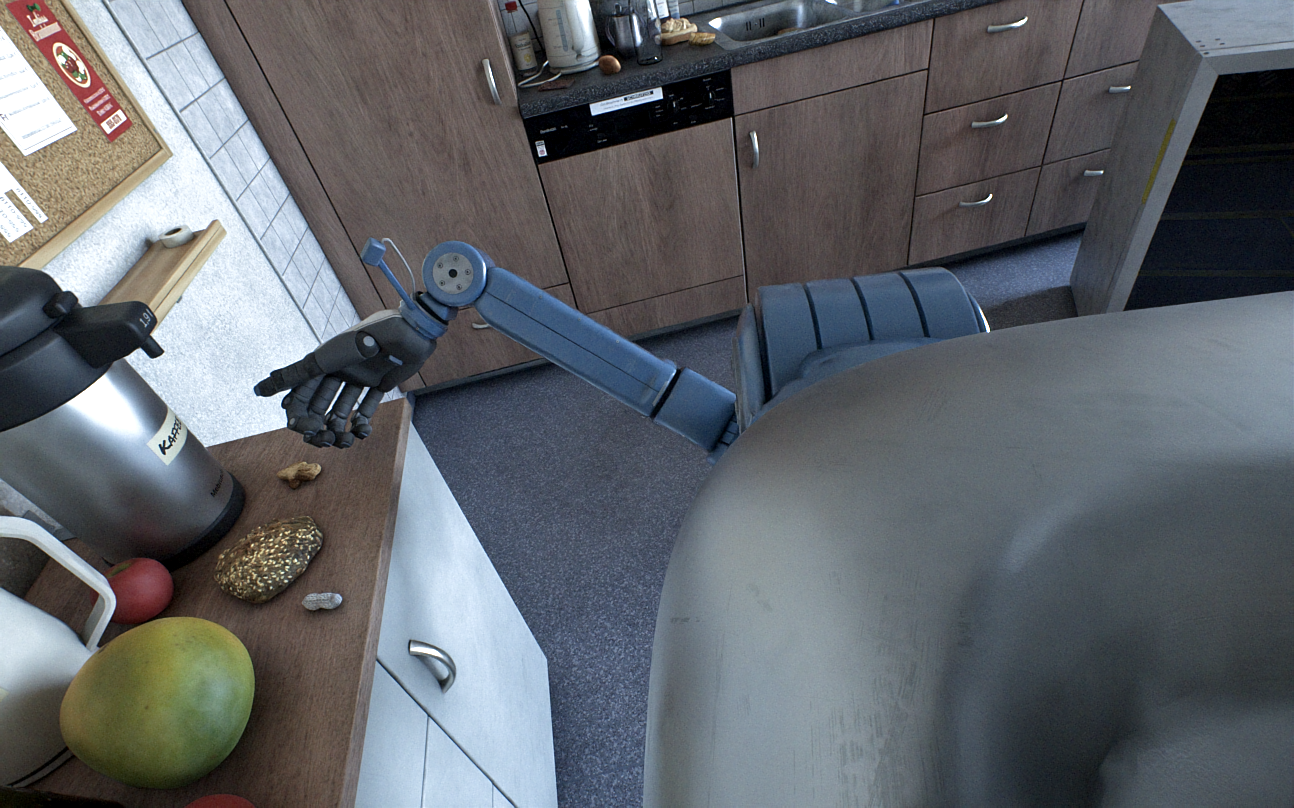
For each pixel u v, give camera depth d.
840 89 1.902
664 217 2.064
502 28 1.972
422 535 0.897
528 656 1.308
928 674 0.103
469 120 1.780
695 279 2.229
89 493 0.680
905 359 0.172
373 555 0.733
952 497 0.124
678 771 0.130
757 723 0.116
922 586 0.114
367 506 0.795
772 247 2.201
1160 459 0.117
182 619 0.585
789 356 0.291
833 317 0.296
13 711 0.561
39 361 0.609
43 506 0.686
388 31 1.616
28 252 0.924
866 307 0.298
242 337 1.414
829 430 0.155
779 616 0.126
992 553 0.113
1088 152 2.180
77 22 1.142
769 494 0.151
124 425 0.684
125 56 1.271
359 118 1.729
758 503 0.152
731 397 0.787
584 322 0.781
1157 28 1.691
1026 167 2.174
